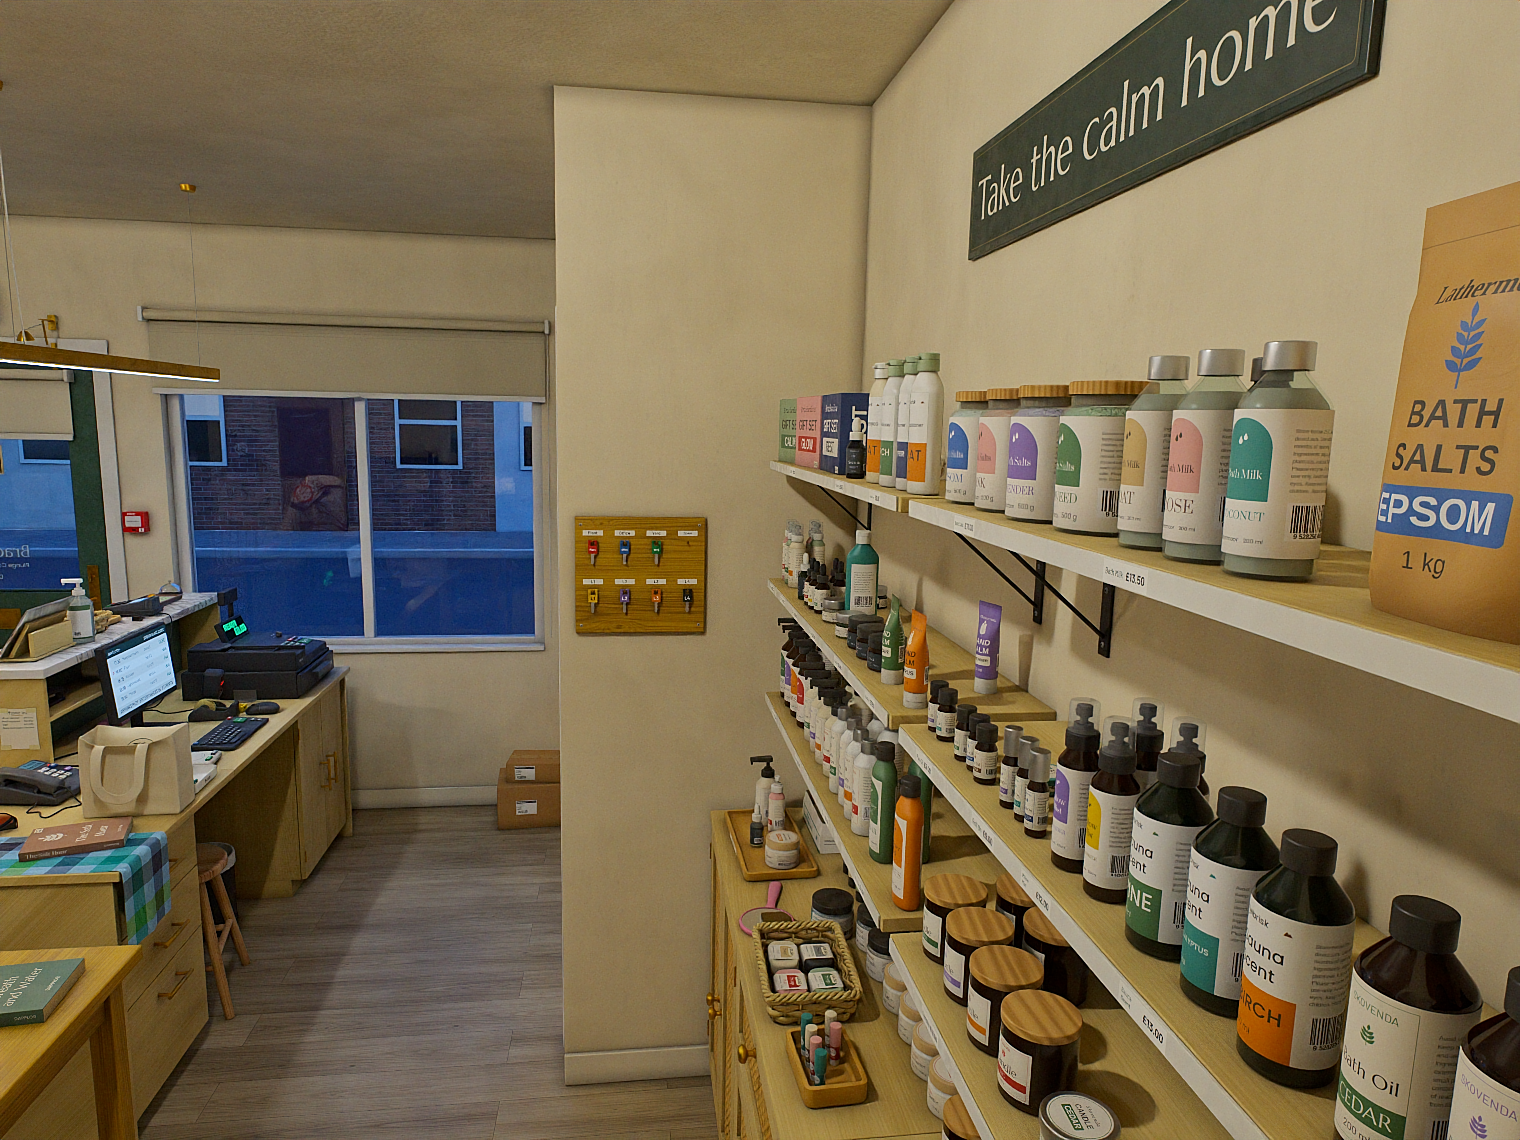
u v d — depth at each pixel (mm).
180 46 2064
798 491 2485
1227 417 653
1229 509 622
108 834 2362
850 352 2447
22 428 4032
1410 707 738
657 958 2634
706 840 2600
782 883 2149
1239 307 944
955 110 1759
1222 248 971
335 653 4356
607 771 2533
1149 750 845
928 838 1527
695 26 1903
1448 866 704
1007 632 1519
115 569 4163
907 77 2059
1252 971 592
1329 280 823
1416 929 490
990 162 1563
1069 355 1306
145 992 2420
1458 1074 452
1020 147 1444
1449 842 703
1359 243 789
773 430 2452
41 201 3642
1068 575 1309
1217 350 662
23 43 2065
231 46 2058
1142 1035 1108
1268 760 901
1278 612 527
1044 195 1361
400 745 4460
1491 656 410
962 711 1125
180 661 3954
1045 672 1381
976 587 1654
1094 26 1236
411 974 3153
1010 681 1498
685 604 2475
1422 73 727
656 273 2354
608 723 2513
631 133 2296
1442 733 709
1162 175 1080
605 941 2606
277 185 3308
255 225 4024
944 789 1082
